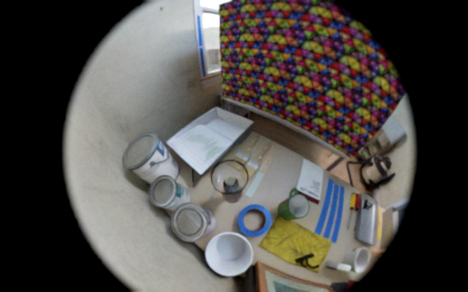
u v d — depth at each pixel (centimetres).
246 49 46.3
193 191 39.0
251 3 22.6
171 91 70.7
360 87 24.8
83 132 10.6
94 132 17.1
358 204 29.8
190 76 76.9
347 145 46.0
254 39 39.8
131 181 28.4
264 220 31.9
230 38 44.8
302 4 14.0
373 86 19.6
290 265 21.8
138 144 29.0
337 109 39.5
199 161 40.9
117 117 42.3
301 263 20.7
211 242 21.4
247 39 41.1
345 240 22.9
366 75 19.4
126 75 34.7
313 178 42.3
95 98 23.2
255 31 35.8
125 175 26.7
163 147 34.2
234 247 26.7
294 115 59.6
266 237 29.0
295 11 18.4
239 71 60.4
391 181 60.8
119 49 20.5
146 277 5.3
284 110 61.4
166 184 28.4
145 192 33.5
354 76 23.9
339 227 27.4
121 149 37.7
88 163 9.9
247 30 36.7
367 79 20.0
